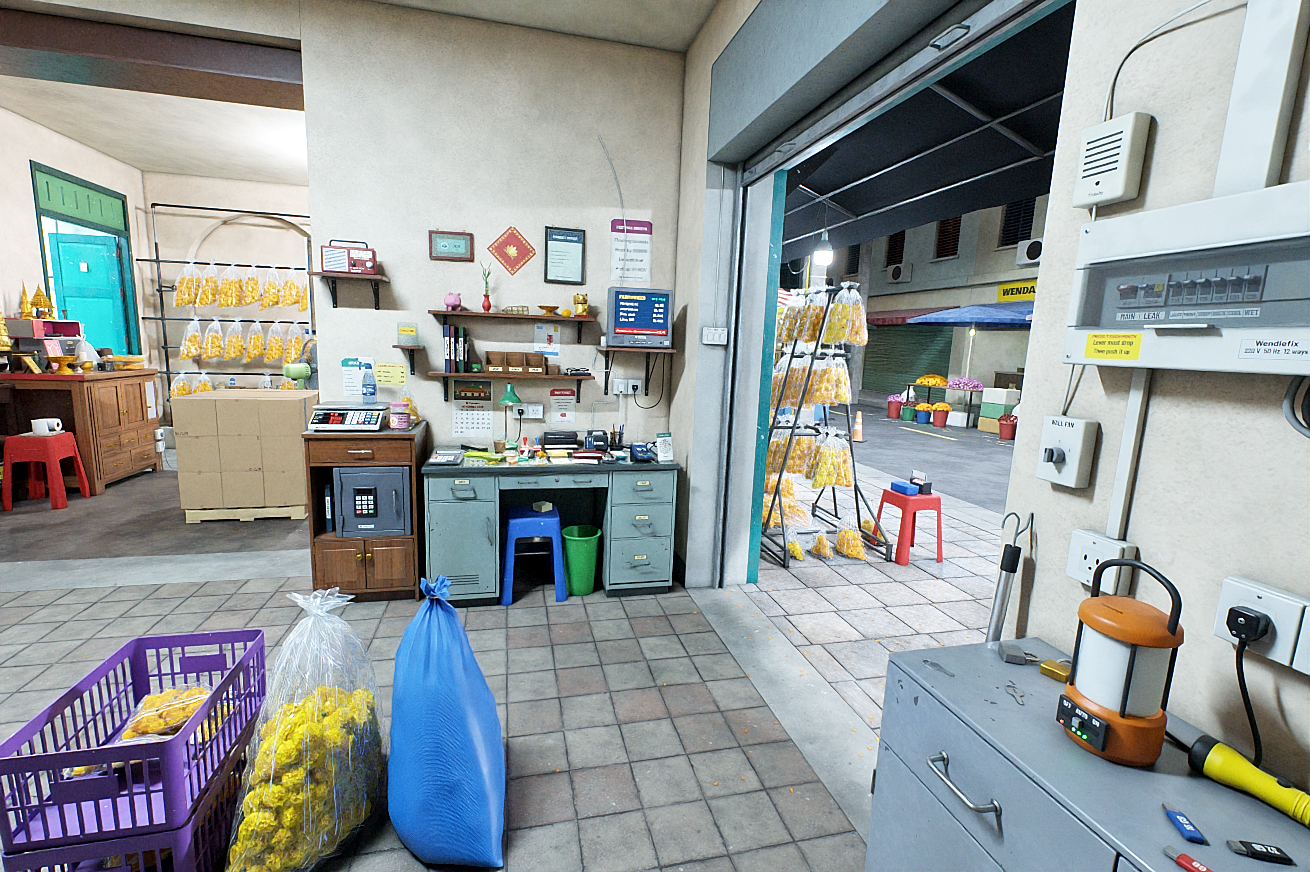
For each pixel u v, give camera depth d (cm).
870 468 691.6
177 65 279.2
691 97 321.1
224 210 633.9
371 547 292.7
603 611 300.1
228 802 168.7
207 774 144.5
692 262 319.5
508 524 300.8
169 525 402.9
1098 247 92.2
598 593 321.3
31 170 487.7
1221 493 82.8
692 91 319.3
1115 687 76.8
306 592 308.6
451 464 283.9
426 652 159.5
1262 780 70.5
